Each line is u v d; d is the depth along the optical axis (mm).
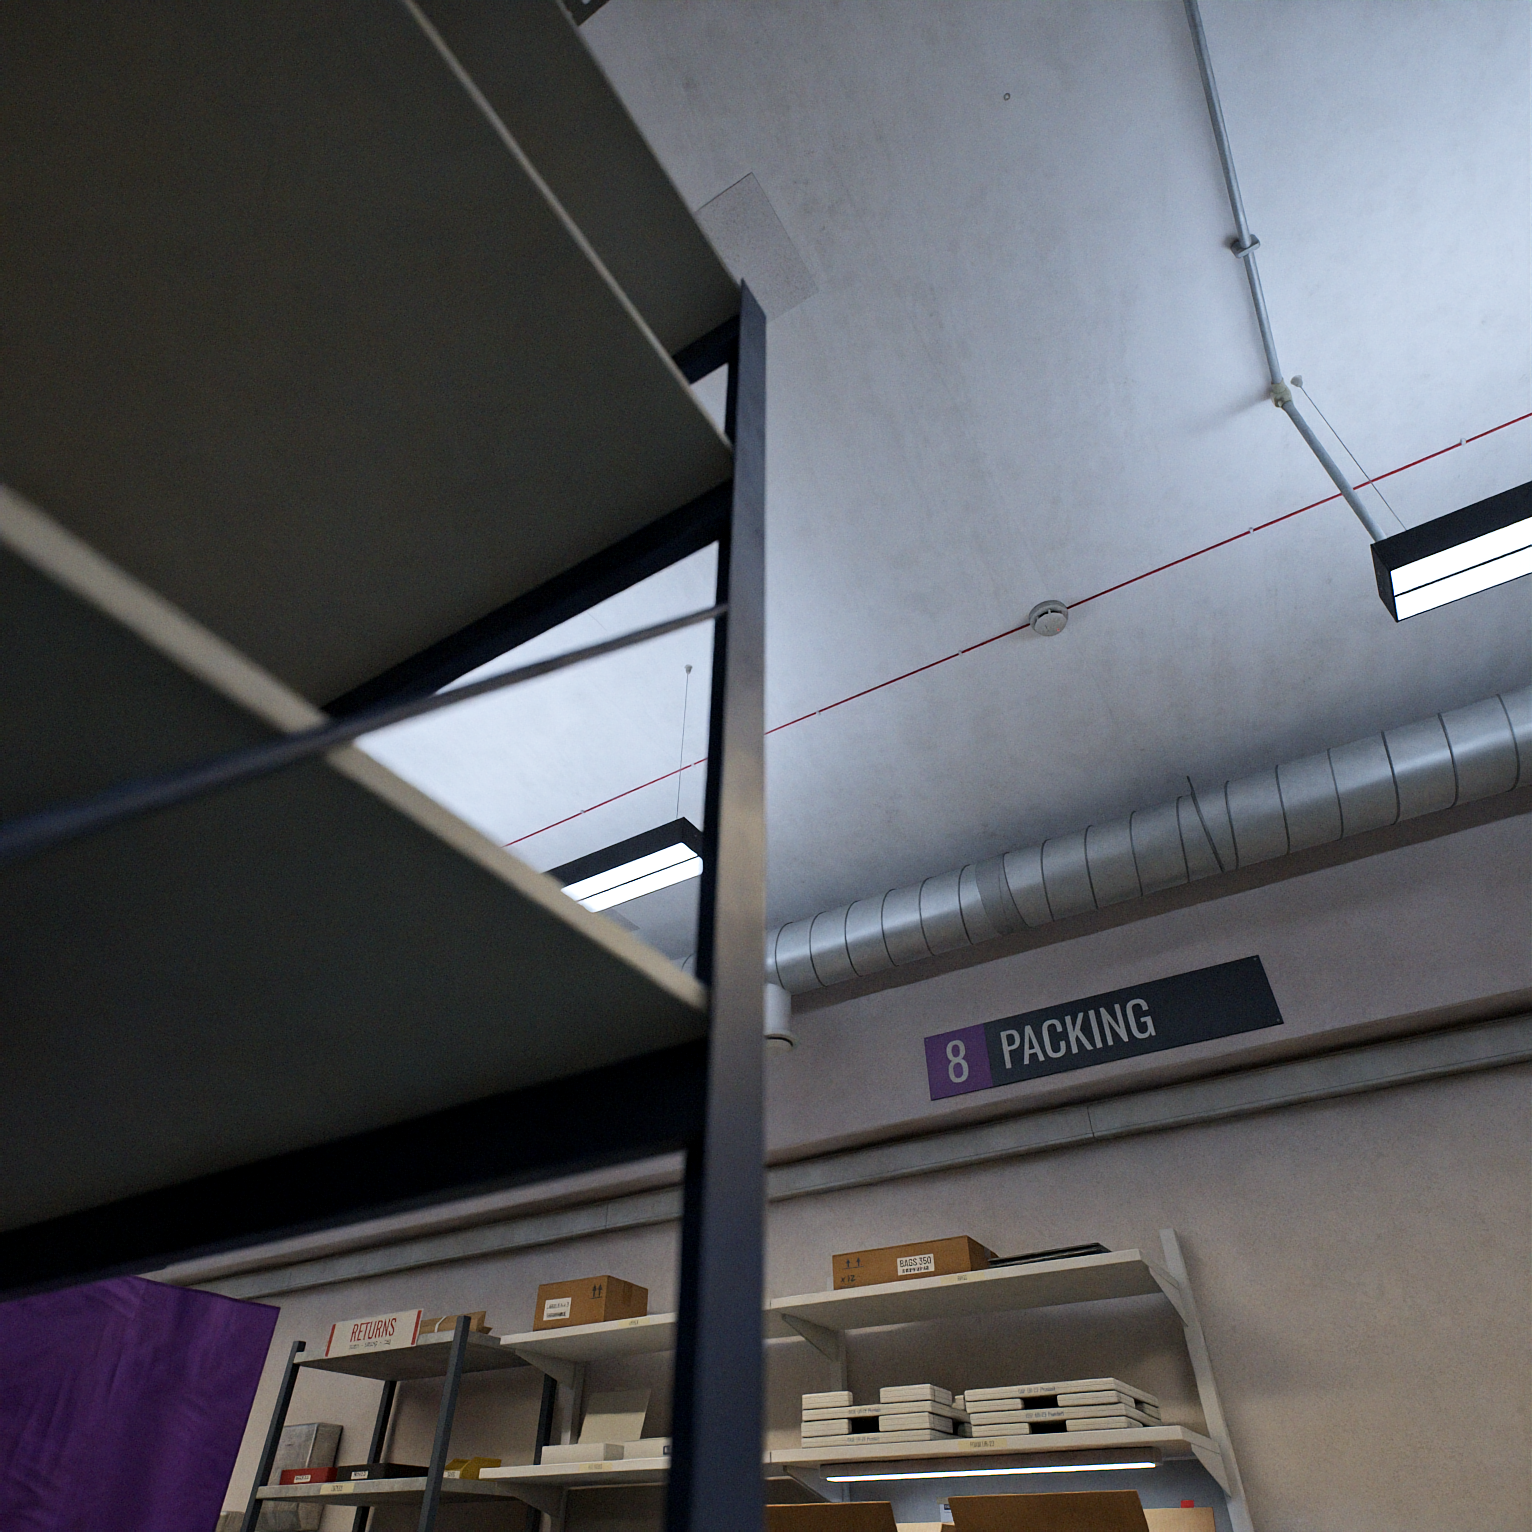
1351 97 1647
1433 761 2540
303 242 532
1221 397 2063
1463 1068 2534
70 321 566
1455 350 1983
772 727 2863
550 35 662
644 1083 386
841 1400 2525
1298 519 2299
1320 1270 2489
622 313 562
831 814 3186
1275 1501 2288
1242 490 2238
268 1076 416
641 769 3013
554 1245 3857
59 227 527
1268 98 1648
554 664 357
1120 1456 2207
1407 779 2565
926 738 2898
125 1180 524
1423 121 1673
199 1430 1315
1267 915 2922
